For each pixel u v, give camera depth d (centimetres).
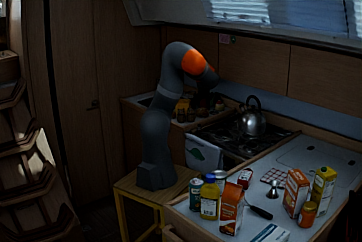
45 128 234.9
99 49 251.6
